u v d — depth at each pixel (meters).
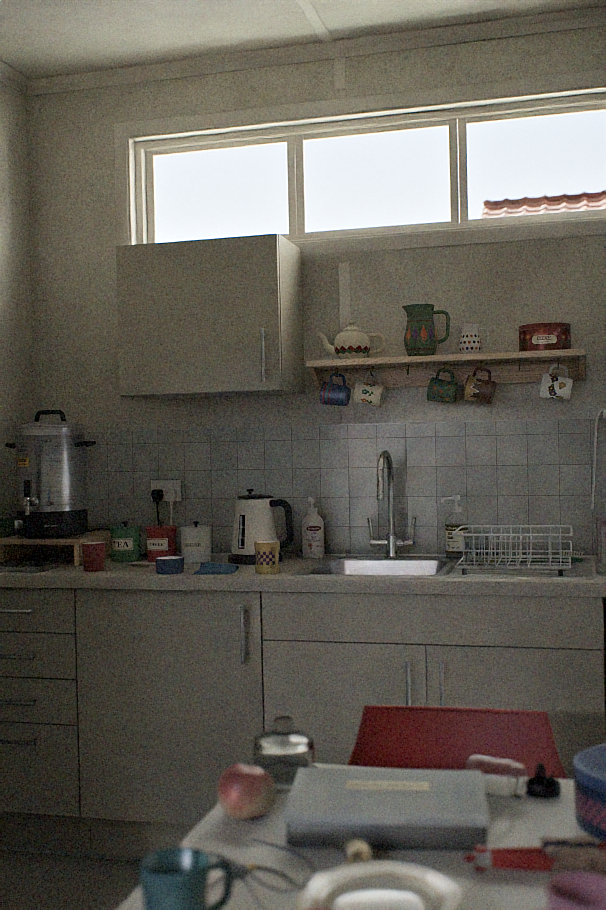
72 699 3.089
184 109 3.573
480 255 3.316
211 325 3.241
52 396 3.724
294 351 3.353
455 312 3.340
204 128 3.552
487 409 3.318
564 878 1.040
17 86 3.654
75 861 3.123
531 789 1.529
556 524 3.258
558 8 3.176
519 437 3.283
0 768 3.157
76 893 2.898
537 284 3.271
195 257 3.251
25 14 3.132
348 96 3.421
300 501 3.476
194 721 2.988
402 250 3.382
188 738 2.994
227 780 1.454
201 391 3.253
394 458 3.390
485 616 2.764
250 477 3.521
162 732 3.015
